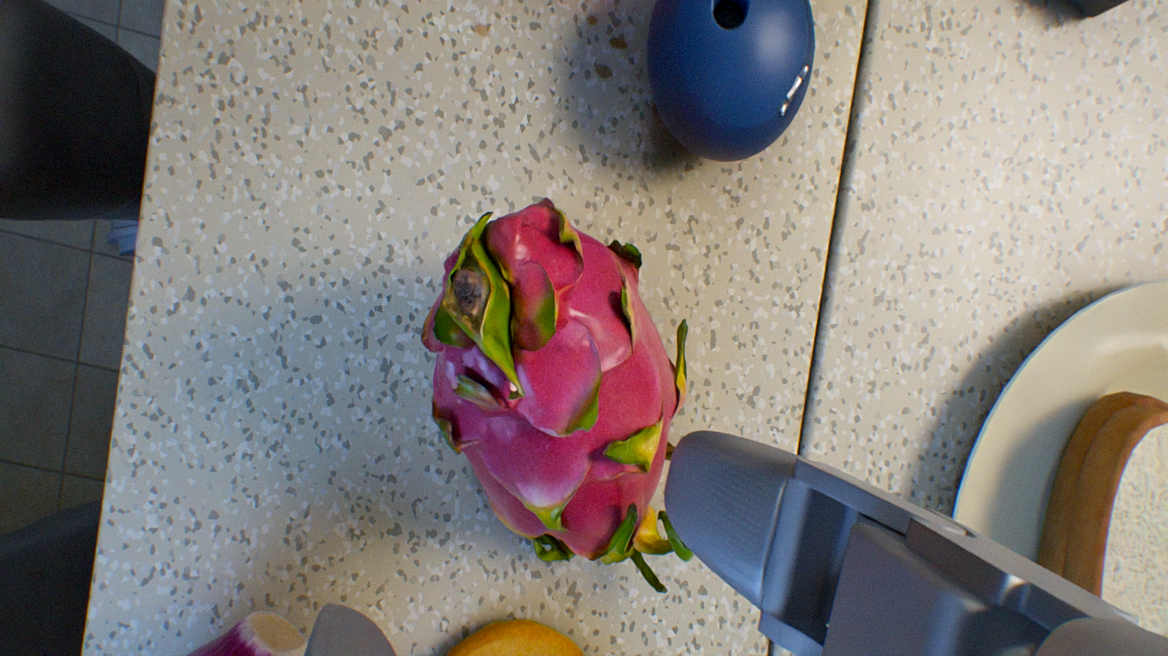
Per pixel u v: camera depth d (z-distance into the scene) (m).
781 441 0.266
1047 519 0.259
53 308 0.958
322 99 0.249
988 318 0.271
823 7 0.261
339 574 0.256
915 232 0.267
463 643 0.251
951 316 0.270
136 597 0.251
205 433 0.251
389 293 0.254
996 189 0.269
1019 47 0.267
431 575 0.259
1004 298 0.271
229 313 0.250
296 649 0.220
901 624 0.092
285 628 0.228
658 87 0.228
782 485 0.122
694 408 0.264
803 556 0.122
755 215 0.262
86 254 0.958
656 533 0.241
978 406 0.272
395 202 0.253
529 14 0.253
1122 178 0.272
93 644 0.251
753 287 0.263
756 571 0.123
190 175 0.247
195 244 0.248
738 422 0.265
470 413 0.180
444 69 0.252
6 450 0.961
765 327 0.264
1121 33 0.270
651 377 0.194
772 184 0.262
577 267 0.174
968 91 0.267
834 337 0.266
